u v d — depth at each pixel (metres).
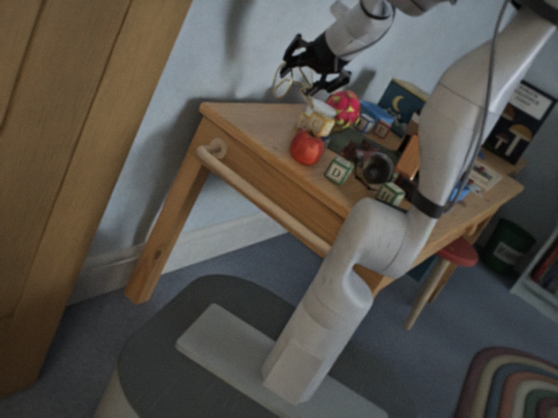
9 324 0.993
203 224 1.720
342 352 1.178
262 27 1.378
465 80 0.796
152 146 1.318
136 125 0.945
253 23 1.342
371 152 1.419
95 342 1.338
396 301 2.183
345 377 1.114
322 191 1.194
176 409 0.863
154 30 0.856
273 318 1.167
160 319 1.012
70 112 0.827
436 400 1.766
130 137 0.951
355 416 1.016
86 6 0.745
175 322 1.023
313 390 0.983
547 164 2.966
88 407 1.183
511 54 0.789
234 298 1.163
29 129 0.790
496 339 2.300
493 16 2.746
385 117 1.870
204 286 1.151
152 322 0.996
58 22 0.728
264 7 1.338
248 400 0.946
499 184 1.986
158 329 0.989
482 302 2.540
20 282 0.954
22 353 1.067
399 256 0.870
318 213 1.236
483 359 2.100
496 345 2.257
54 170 0.868
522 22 0.801
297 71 1.625
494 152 2.630
